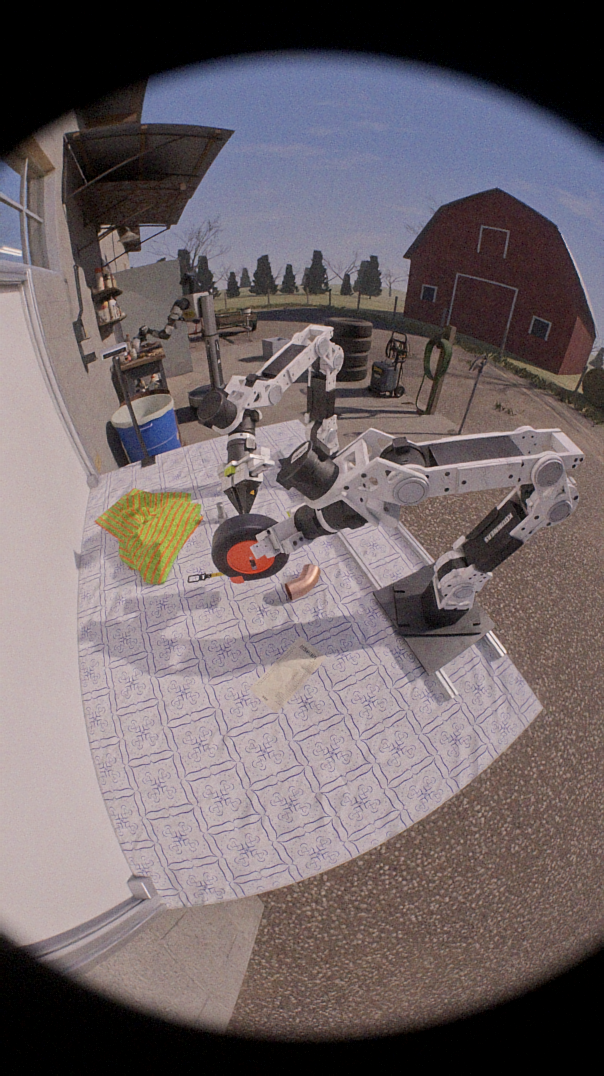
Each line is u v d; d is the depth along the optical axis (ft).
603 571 5.620
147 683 1.675
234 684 1.734
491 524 1.366
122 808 1.086
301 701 1.685
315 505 1.158
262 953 1.159
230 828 1.127
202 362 15.309
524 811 2.504
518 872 1.746
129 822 1.033
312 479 1.081
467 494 7.278
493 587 5.331
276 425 3.947
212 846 1.032
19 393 1.462
